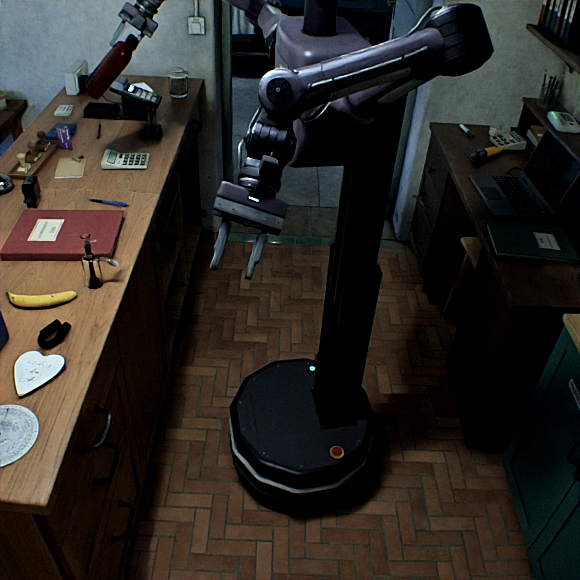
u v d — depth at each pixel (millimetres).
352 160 1303
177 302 2688
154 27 1660
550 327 1834
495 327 1959
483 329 2070
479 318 2115
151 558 1842
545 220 2170
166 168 2005
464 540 1942
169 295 2725
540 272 1902
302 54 1128
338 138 1099
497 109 2877
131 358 1717
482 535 1959
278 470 1842
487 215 2175
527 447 1914
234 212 867
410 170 3123
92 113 2306
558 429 1709
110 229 1643
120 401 1609
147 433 1996
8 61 2744
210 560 1849
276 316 2795
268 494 1940
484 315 2066
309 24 1200
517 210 2181
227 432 2248
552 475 1723
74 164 1985
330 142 1117
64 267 1536
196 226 3205
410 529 1968
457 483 2120
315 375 2159
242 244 3266
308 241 3325
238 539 1913
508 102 2853
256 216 871
